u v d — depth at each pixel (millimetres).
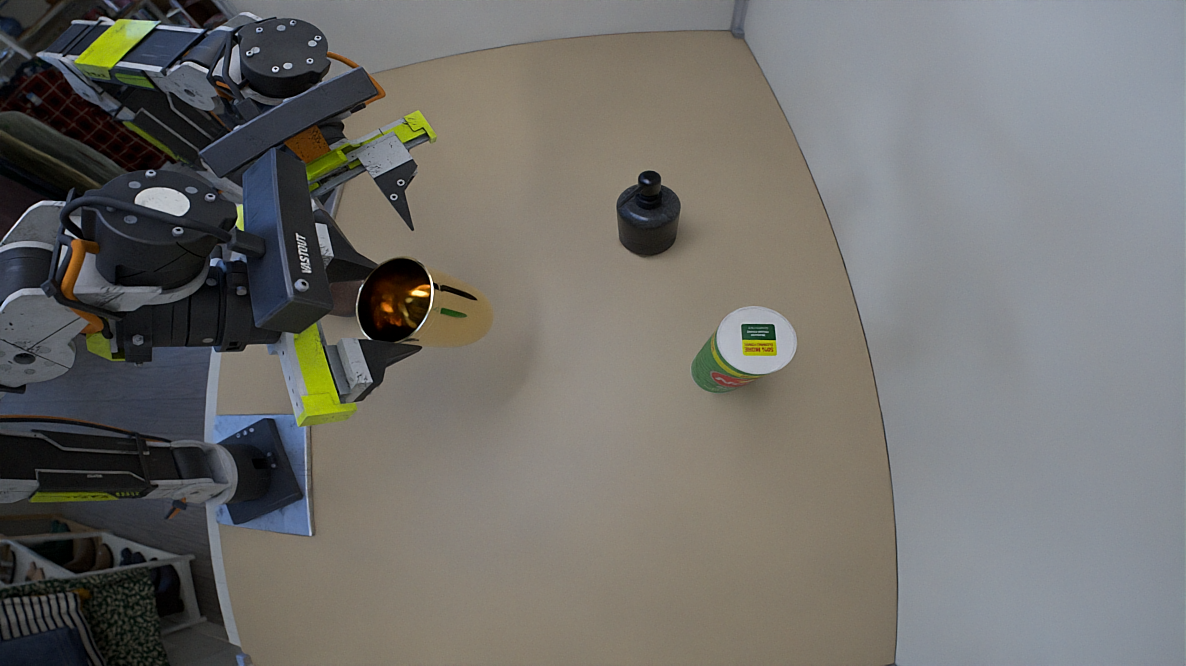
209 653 882
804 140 578
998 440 285
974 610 276
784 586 432
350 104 228
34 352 104
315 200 305
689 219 571
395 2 559
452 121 658
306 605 446
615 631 428
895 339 443
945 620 314
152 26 188
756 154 599
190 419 1366
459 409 516
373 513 483
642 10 650
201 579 1167
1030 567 225
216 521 472
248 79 202
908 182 369
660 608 434
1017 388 265
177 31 199
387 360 276
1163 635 92
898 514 437
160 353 1467
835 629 408
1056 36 146
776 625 417
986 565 277
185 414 1373
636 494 476
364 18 579
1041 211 218
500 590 449
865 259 485
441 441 506
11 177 709
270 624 436
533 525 471
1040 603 202
